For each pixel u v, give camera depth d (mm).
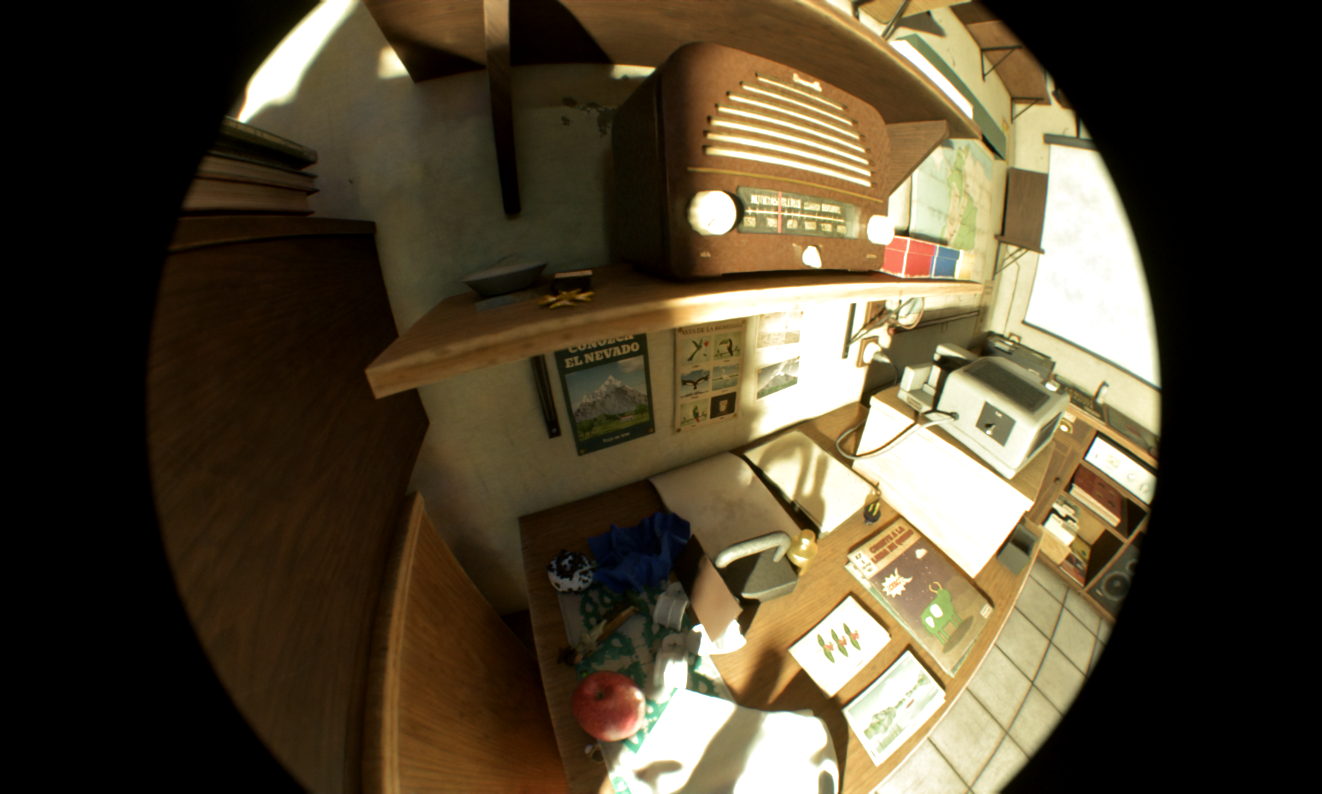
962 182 714
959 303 987
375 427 299
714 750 272
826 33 222
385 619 198
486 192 378
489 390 509
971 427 389
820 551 517
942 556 444
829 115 264
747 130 239
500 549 663
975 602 343
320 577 150
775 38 257
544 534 599
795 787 206
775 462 708
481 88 301
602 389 588
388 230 341
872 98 368
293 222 156
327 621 138
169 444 52
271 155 139
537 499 642
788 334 704
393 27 140
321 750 73
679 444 723
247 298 116
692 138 229
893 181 515
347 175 276
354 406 261
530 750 337
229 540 81
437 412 486
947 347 503
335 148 249
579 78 342
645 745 285
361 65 206
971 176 725
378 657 168
